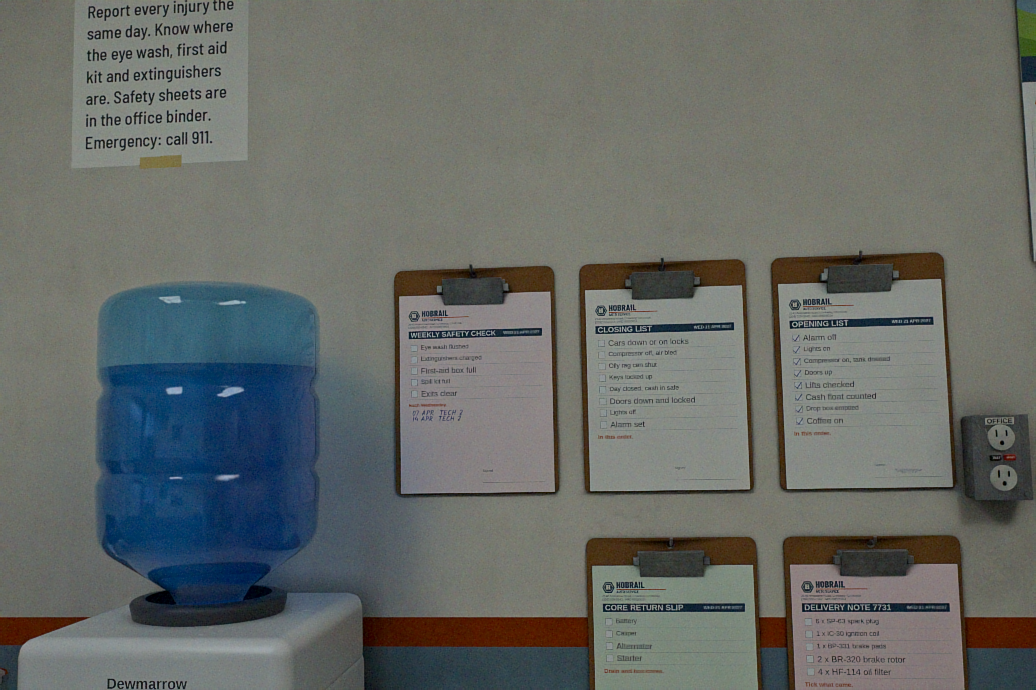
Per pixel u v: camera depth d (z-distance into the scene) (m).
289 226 1.445
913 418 1.329
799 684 1.315
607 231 1.398
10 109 1.506
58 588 1.434
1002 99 1.359
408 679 1.372
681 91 1.404
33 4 1.517
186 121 1.474
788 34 1.396
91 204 1.479
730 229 1.381
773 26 1.399
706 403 1.358
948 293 1.344
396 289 1.417
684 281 1.364
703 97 1.400
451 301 1.402
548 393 1.381
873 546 1.325
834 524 1.333
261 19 1.477
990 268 1.341
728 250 1.378
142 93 1.485
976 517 1.315
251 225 1.451
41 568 1.439
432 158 1.433
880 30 1.384
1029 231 1.340
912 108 1.370
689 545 1.345
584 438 1.372
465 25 1.445
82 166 1.485
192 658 1.053
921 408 1.329
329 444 1.412
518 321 1.394
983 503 1.316
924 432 1.326
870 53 1.382
